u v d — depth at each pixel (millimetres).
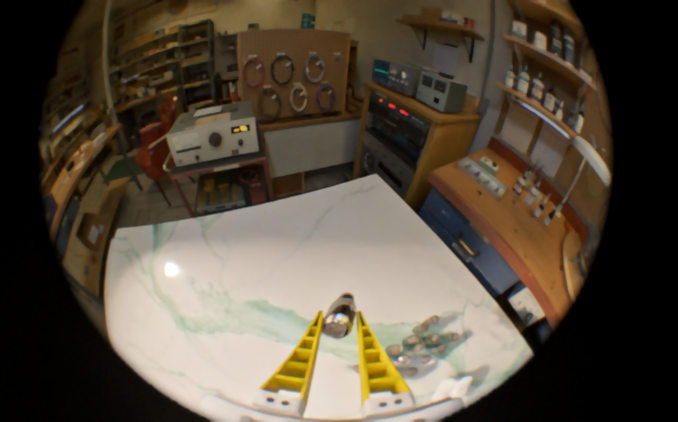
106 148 935
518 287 257
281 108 1228
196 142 709
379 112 1064
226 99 2873
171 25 1877
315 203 653
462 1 713
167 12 1676
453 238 582
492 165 634
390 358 219
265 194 1096
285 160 1479
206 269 388
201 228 502
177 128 673
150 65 1921
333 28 2418
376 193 708
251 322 293
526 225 368
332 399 125
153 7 1431
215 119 735
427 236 532
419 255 475
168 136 624
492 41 637
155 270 319
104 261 559
